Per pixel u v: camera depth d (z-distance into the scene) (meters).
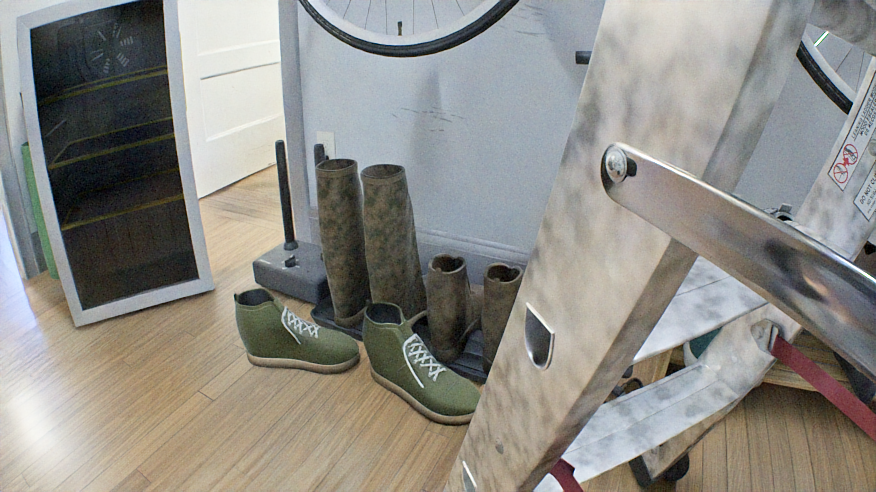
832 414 0.807
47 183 0.990
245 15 2.123
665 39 0.168
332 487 0.790
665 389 0.572
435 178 1.324
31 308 1.231
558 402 0.289
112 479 0.732
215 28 1.973
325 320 1.255
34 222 1.410
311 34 1.340
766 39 0.123
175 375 1.032
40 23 0.848
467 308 1.108
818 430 0.778
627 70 0.194
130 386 0.979
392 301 1.112
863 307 0.095
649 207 0.189
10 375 0.931
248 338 1.042
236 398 0.982
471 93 1.191
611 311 0.229
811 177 0.857
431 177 1.328
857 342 0.097
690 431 0.639
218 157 2.148
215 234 1.753
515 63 1.113
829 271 0.107
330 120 1.416
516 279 0.961
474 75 1.171
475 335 1.196
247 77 2.233
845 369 0.772
